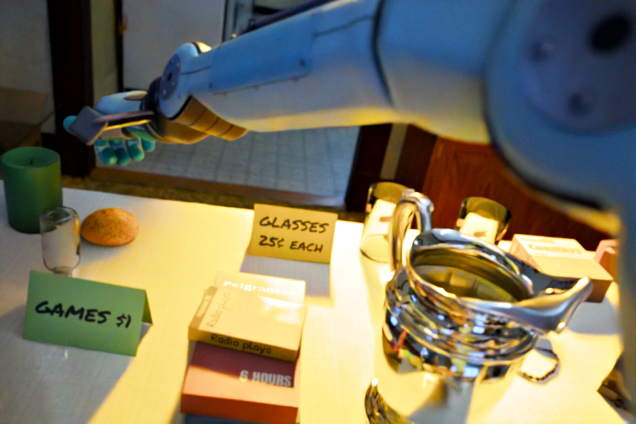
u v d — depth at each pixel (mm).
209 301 552
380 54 254
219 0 3127
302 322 547
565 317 400
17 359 532
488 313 378
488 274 527
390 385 483
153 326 604
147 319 600
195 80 425
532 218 2102
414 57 234
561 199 169
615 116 149
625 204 147
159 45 3234
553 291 447
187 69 439
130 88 3372
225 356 511
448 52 217
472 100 219
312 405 543
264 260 758
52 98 2226
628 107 147
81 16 2081
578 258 824
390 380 481
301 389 559
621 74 151
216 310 542
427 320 441
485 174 1993
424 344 437
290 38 323
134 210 818
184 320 622
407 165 2250
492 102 189
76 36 2093
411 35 236
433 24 227
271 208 755
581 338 721
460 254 519
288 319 548
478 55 206
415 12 238
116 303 552
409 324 445
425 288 428
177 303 646
